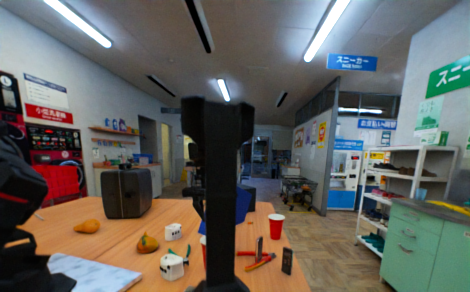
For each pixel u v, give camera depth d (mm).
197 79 3726
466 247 1095
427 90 1929
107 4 1874
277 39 2319
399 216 1583
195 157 478
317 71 3139
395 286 1599
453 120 1680
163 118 5707
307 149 4732
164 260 601
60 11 1905
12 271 278
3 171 293
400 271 1553
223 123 228
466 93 1586
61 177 2089
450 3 1682
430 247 1308
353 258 2216
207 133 224
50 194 1982
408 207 1498
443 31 1796
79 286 512
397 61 2708
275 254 756
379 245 2216
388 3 1712
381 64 2814
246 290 289
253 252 738
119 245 772
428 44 1944
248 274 624
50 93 2462
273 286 572
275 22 2023
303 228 3068
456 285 1140
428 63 1937
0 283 262
